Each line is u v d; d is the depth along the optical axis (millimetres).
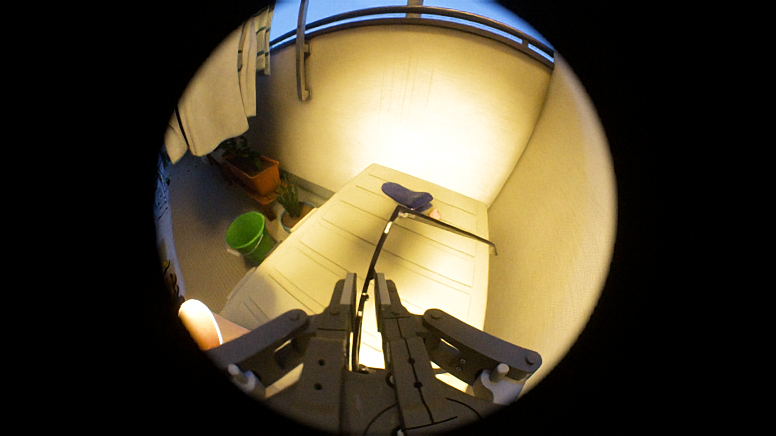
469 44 325
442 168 673
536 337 143
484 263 326
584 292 92
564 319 107
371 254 320
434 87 482
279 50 559
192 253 645
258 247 650
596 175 117
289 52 559
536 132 371
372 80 553
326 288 257
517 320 220
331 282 266
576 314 86
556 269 182
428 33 352
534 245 279
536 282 223
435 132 590
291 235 330
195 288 494
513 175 506
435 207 450
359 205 422
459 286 284
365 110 655
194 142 353
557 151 253
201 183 1215
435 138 605
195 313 83
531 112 364
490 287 396
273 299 222
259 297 216
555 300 150
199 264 619
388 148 731
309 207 907
